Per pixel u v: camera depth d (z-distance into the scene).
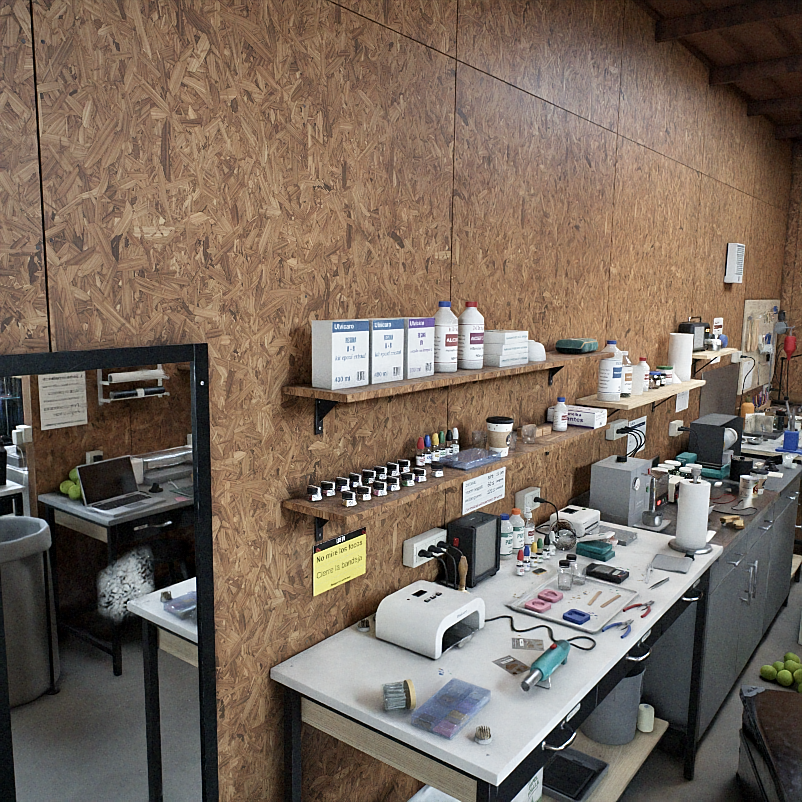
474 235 2.266
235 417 1.586
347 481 1.791
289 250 1.662
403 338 1.811
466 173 2.196
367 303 1.896
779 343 6.076
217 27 1.449
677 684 2.838
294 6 1.600
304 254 1.700
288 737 1.768
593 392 3.134
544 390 2.760
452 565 2.244
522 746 1.460
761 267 5.380
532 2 2.400
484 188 2.284
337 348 1.626
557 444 2.424
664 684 2.870
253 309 1.595
